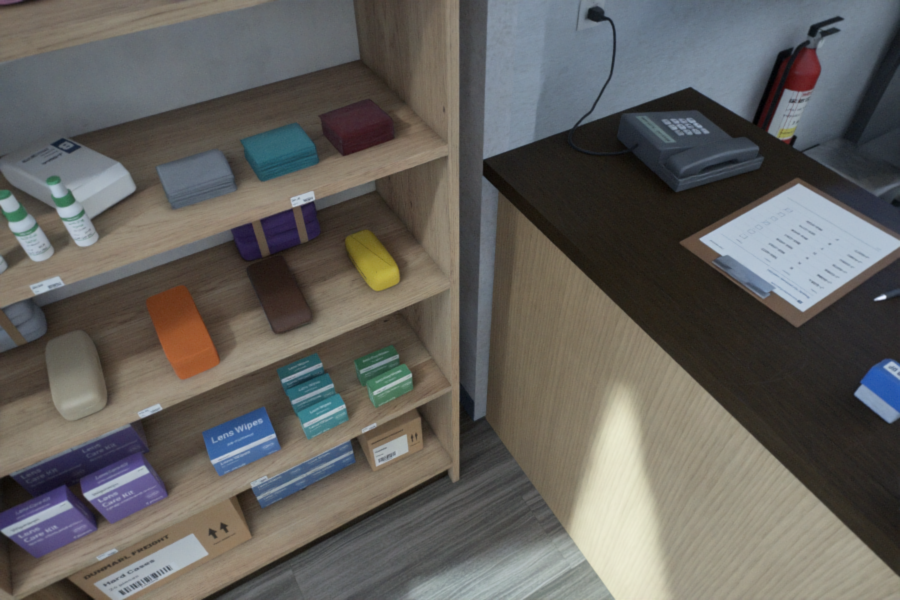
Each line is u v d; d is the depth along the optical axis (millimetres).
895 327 927
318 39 1101
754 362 888
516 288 1399
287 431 1363
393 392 1397
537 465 1698
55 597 1310
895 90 2371
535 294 1329
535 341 1416
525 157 1236
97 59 949
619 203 1134
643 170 1201
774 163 1210
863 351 898
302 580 1616
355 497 1640
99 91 978
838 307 956
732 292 980
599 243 1062
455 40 858
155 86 1015
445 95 915
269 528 1587
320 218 1321
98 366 1032
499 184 1213
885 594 795
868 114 2248
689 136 1205
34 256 795
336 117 961
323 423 1338
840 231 1068
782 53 1845
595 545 1555
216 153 912
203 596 1488
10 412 1004
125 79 986
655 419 1106
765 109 1929
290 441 1347
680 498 1132
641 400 1123
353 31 1124
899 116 2534
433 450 1730
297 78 1118
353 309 1144
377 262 1166
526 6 1056
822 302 959
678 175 1137
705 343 912
